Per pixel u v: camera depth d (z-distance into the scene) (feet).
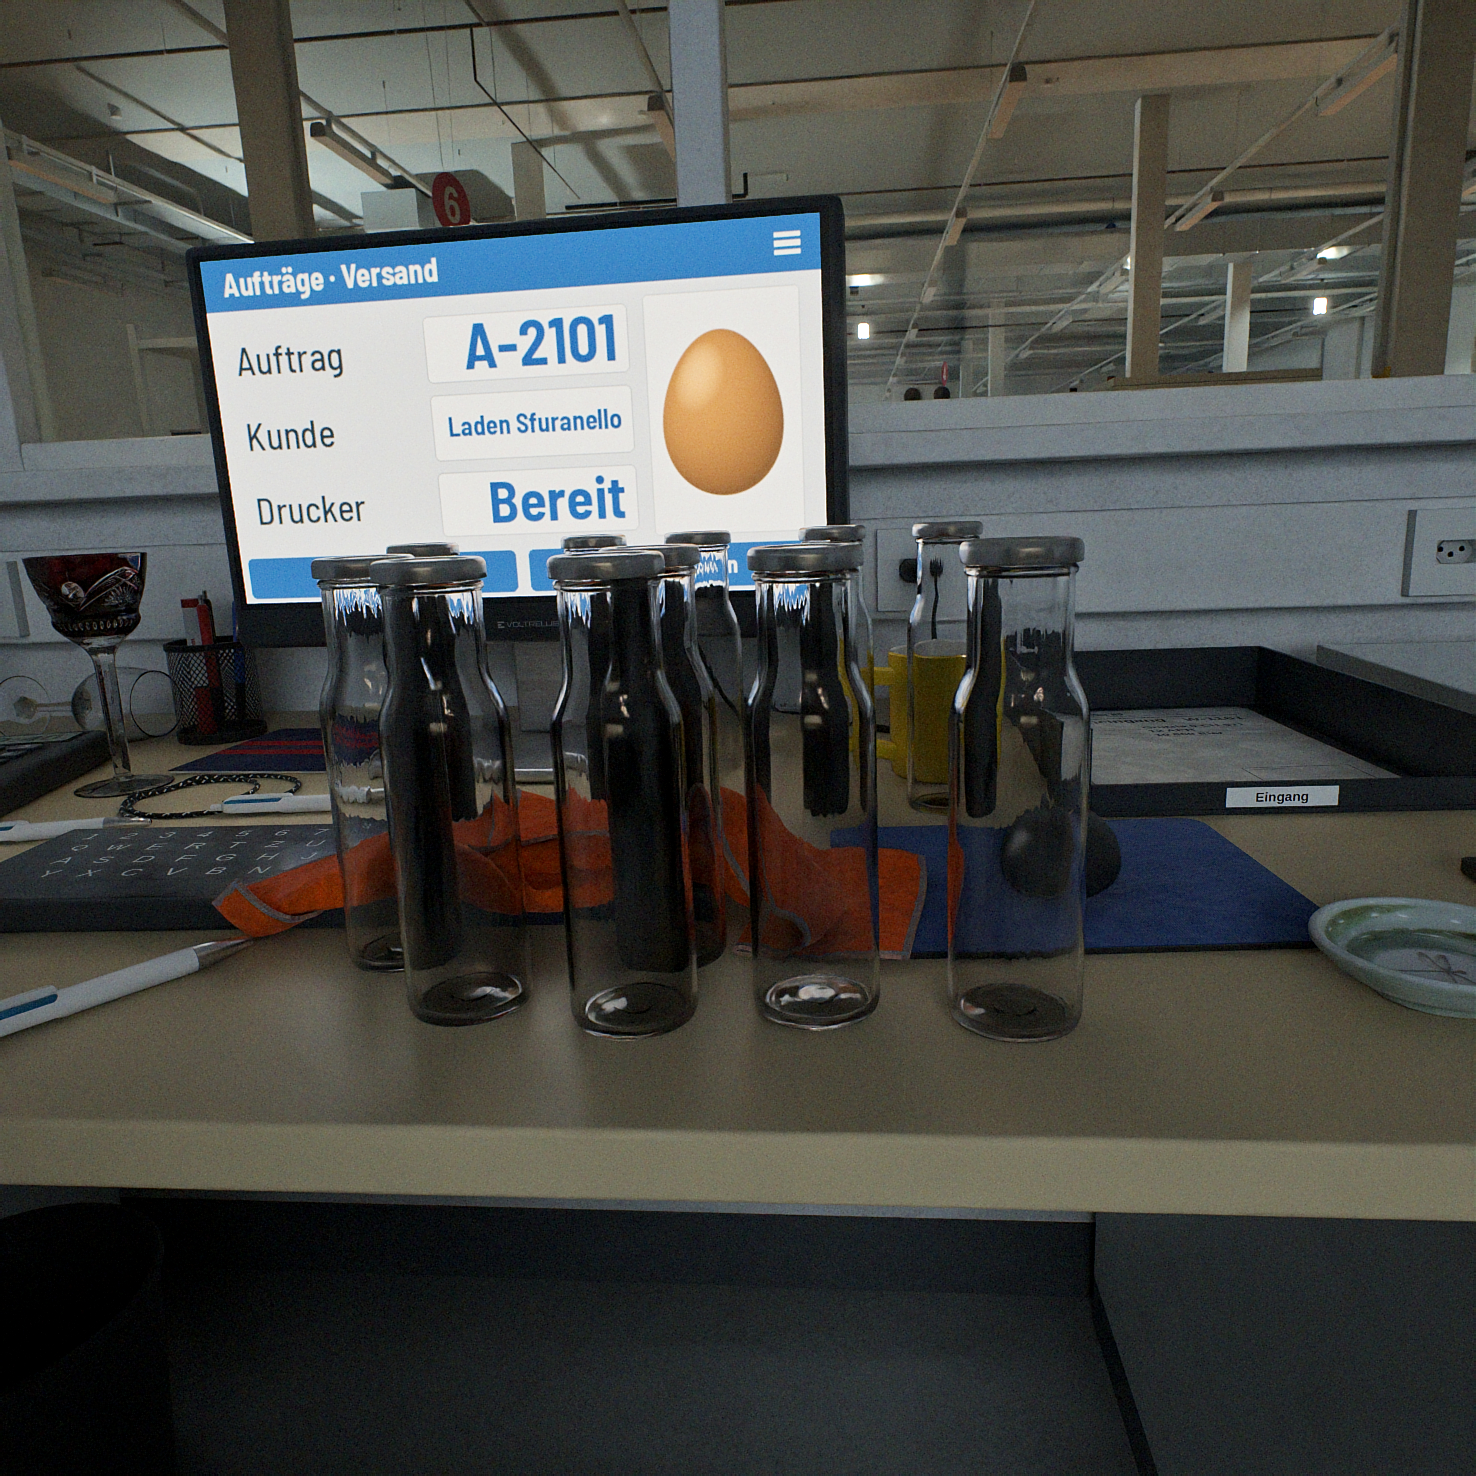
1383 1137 1.113
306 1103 1.259
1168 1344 3.021
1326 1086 1.211
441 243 2.709
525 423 2.779
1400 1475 1.732
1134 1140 1.127
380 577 1.323
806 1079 1.268
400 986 1.563
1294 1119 1.150
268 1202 4.374
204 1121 1.231
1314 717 2.877
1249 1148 1.113
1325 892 1.782
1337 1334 1.951
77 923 1.810
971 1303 4.110
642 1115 1.207
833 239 2.578
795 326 2.630
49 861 2.027
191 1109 1.256
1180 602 3.356
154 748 3.314
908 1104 1.208
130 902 1.801
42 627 3.728
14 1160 1.259
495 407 2.781
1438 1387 1.614
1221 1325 2.575
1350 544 3.272
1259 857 1.961
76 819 2.535
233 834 2.156
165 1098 1.282
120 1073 1.345
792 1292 4.204
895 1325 4.016
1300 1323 2.114
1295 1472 2.152
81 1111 1.261
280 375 2.846
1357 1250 1.867
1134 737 2.867
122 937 1.792
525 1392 3.777
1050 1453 3.456
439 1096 1.263
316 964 1.652
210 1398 3.804
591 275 2.673
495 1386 3.808
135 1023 1.479
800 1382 3.773
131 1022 1.483
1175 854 1.957
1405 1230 1.702
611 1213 4.232
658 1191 1.188
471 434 2.806
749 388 2.678
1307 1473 2.094
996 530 3.360
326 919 1.783
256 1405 3.766
